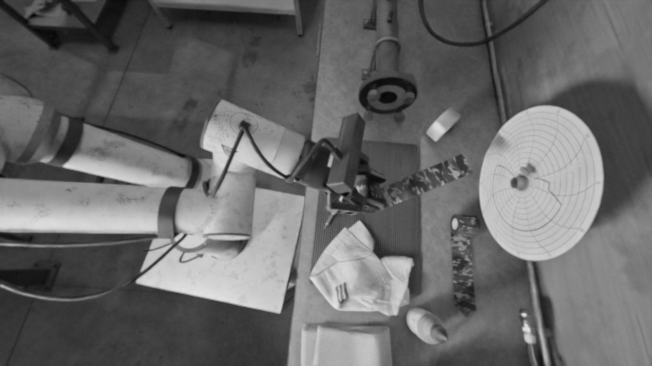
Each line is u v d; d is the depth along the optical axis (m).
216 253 0.721
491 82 0.796
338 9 0.892
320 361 0.545
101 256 1.440
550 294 0.545
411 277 0.606
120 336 1.314
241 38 1.964
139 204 0.372
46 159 0.436
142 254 1.445
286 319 1.344
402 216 0.653
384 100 0.678
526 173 0.435
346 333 0.562
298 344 0.564
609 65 0.453
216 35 1.972
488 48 0.837
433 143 0.726
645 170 0.390
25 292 0.339
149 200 0.378
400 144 0.719
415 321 0.518
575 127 0.369
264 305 0.766
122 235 1.478
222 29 1.992
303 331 0.566
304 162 0.320
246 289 0.780
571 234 0.365
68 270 1.415
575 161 0.366
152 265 0.393
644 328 0.380
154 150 0.574
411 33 0.858
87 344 1.301
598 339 0.443
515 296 0.598
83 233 1.481
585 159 0.351
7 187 0.336
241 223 0.411
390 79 0.586
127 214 0.366
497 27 0.795
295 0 1.707
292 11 1.776
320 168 0.391
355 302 0.583
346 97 0.774
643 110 0.398
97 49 1.920
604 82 0.460
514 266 0.620
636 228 0.397
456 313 0.586
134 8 2.058
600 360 0.437
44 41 1.862
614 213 0.430
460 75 0.804
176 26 1.999
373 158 0.705
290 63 1.889
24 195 0.336
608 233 0.437
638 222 0.395
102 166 0.491
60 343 1.302
